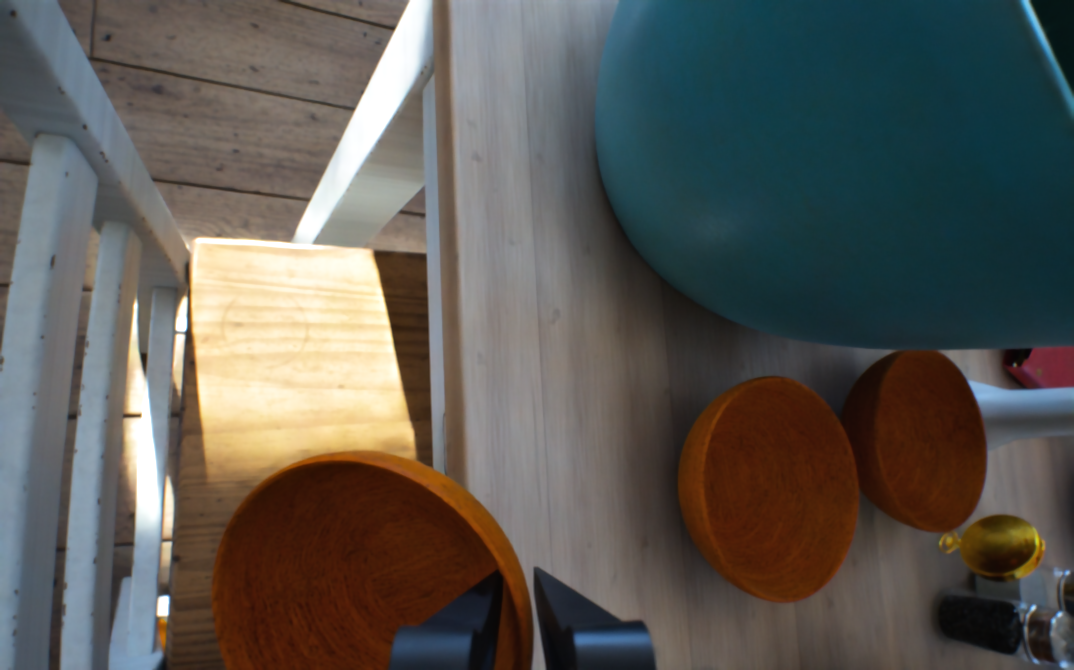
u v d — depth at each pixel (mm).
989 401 460
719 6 230
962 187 189
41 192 287
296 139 1065
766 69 218
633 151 304
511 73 370
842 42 192
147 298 595
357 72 1132
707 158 259
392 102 518
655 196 302
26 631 272
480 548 246
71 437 865
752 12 217
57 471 305
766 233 257
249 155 1026
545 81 381
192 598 512
